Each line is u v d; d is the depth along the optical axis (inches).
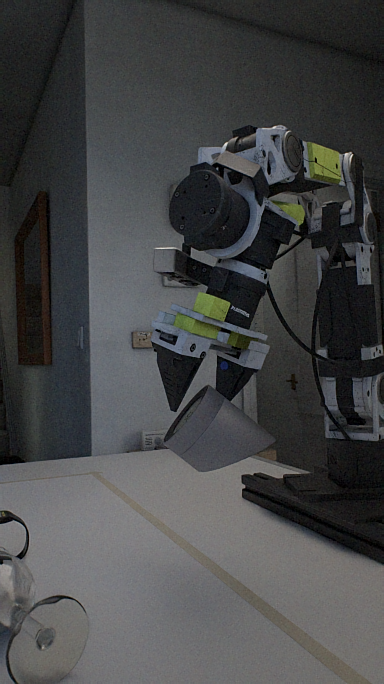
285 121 92.14
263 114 90.23
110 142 78.30
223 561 24.54
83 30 77.83
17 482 42.10
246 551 25.75
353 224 27.20
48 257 105.79
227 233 18.99
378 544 24.33
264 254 20.89
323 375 29.56
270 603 20.21
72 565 24.50
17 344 153.26
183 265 21.95
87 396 77.14
